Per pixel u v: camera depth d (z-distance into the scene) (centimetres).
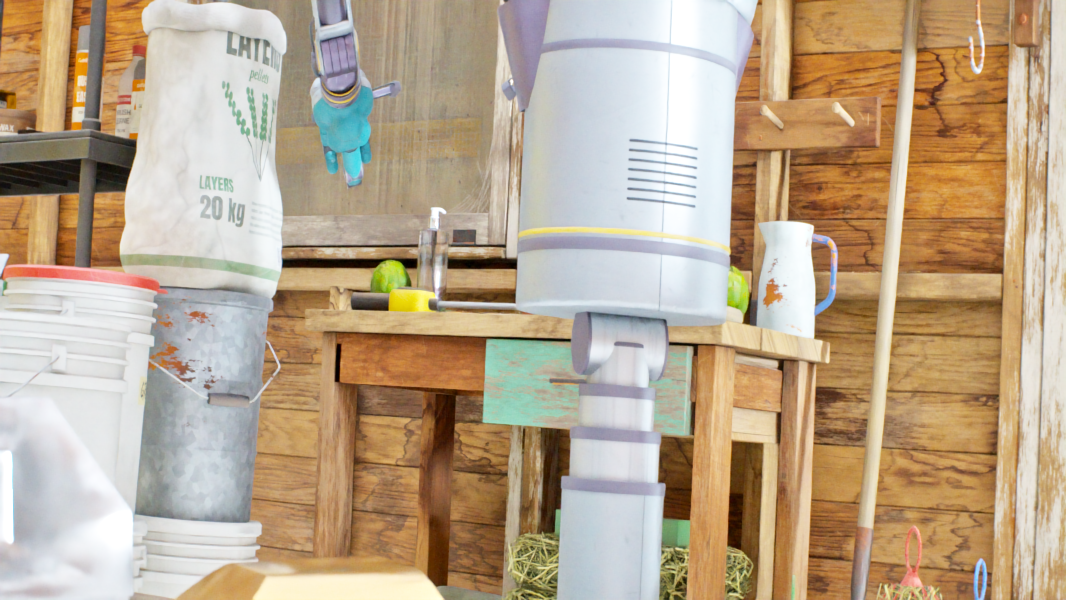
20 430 152.3
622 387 292.2
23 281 349.4
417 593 164.6
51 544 153.1
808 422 385.9
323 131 384.0
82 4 543.5
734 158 414.1
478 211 444.0
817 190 402.0
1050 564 357.2
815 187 402.3
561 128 287.1
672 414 352.9
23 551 152.1
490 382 377.8
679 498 416.8
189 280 374.5
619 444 290.9
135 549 354.3
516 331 373.4
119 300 349.7
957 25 385.2
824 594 394.9
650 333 296.0
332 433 404.0
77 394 299.1
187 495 376.8
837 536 393.9
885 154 393.0
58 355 295.8
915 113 389.6
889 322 374.4
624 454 291.0
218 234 375.8
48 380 295.6
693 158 285.6
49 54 537.9
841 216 398.3
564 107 286.9
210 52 378.5
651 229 282.5
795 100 393.7
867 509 368.0
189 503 376.9
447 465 439.7
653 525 292.4
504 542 443.6
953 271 382.4
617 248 282.0
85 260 389.6
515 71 297.3
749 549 396.1
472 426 451.0
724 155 291.8
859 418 392.9
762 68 401.4
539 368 371.1
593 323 293.4
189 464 376.8
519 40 294.4
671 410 353.1
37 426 152.9
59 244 542.0
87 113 390.9
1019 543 361.3
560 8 288.8
